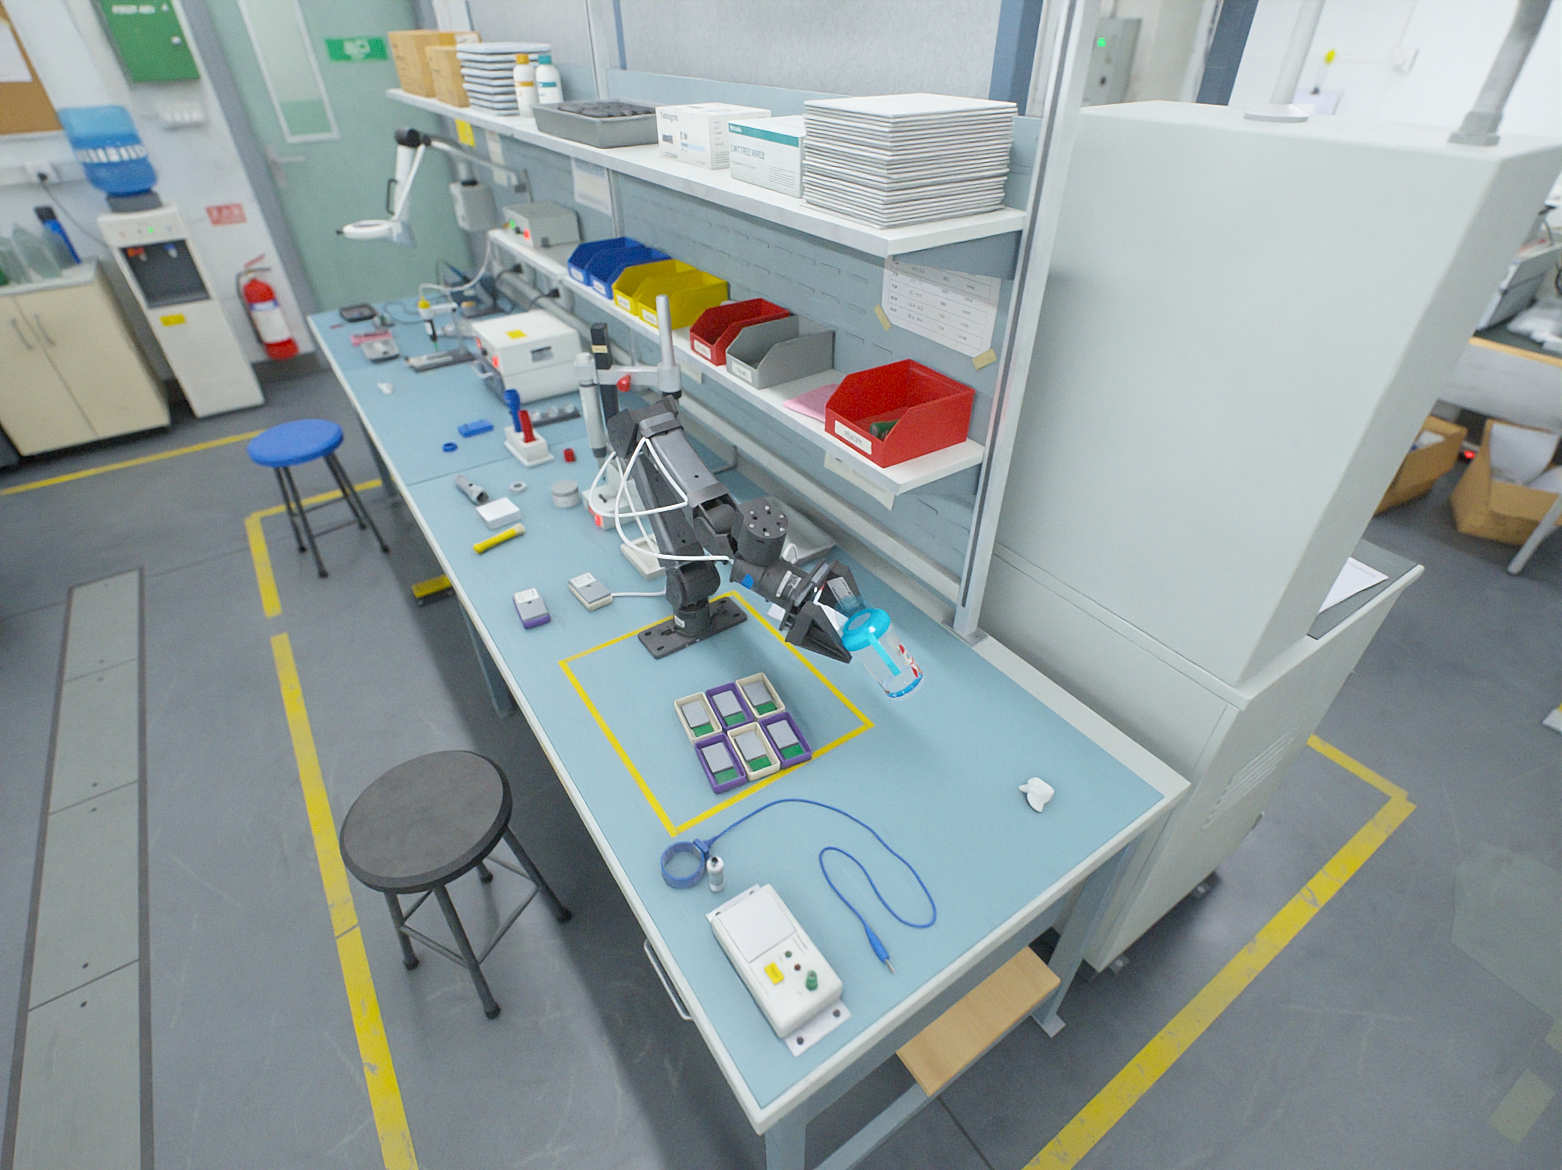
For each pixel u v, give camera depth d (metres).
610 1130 1.414
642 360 2.138
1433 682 2.329
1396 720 2.207
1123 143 0.928
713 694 1.223
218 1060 1.510
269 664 2.432
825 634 1.022
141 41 3.280
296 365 4.334
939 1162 1.371
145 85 3.436
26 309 3.229
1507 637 2.491
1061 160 0.885
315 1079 1.483
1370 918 1.729
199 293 3.686
